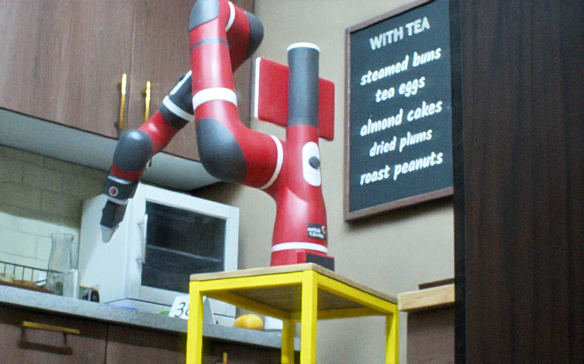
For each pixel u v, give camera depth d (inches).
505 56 33.00
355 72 144.86
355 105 143.69
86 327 126.09
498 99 32.90
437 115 132.60
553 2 31.97
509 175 32.06
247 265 155.27
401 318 131.99
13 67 138.54
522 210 31.46
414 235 133.03
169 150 150.95
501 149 32.46
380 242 137.04
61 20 144.16
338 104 147.60
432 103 133.58
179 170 157.99
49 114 140.52
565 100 31.02
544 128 31.41
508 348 30.88
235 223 154.35
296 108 115.92
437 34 135.06
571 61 31.10
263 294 113.11
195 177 160.83
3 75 137.47
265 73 116.14
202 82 115.16
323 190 146.60
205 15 118.65
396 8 140.87
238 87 160.47
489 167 32.68
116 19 149.55
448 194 128.55
